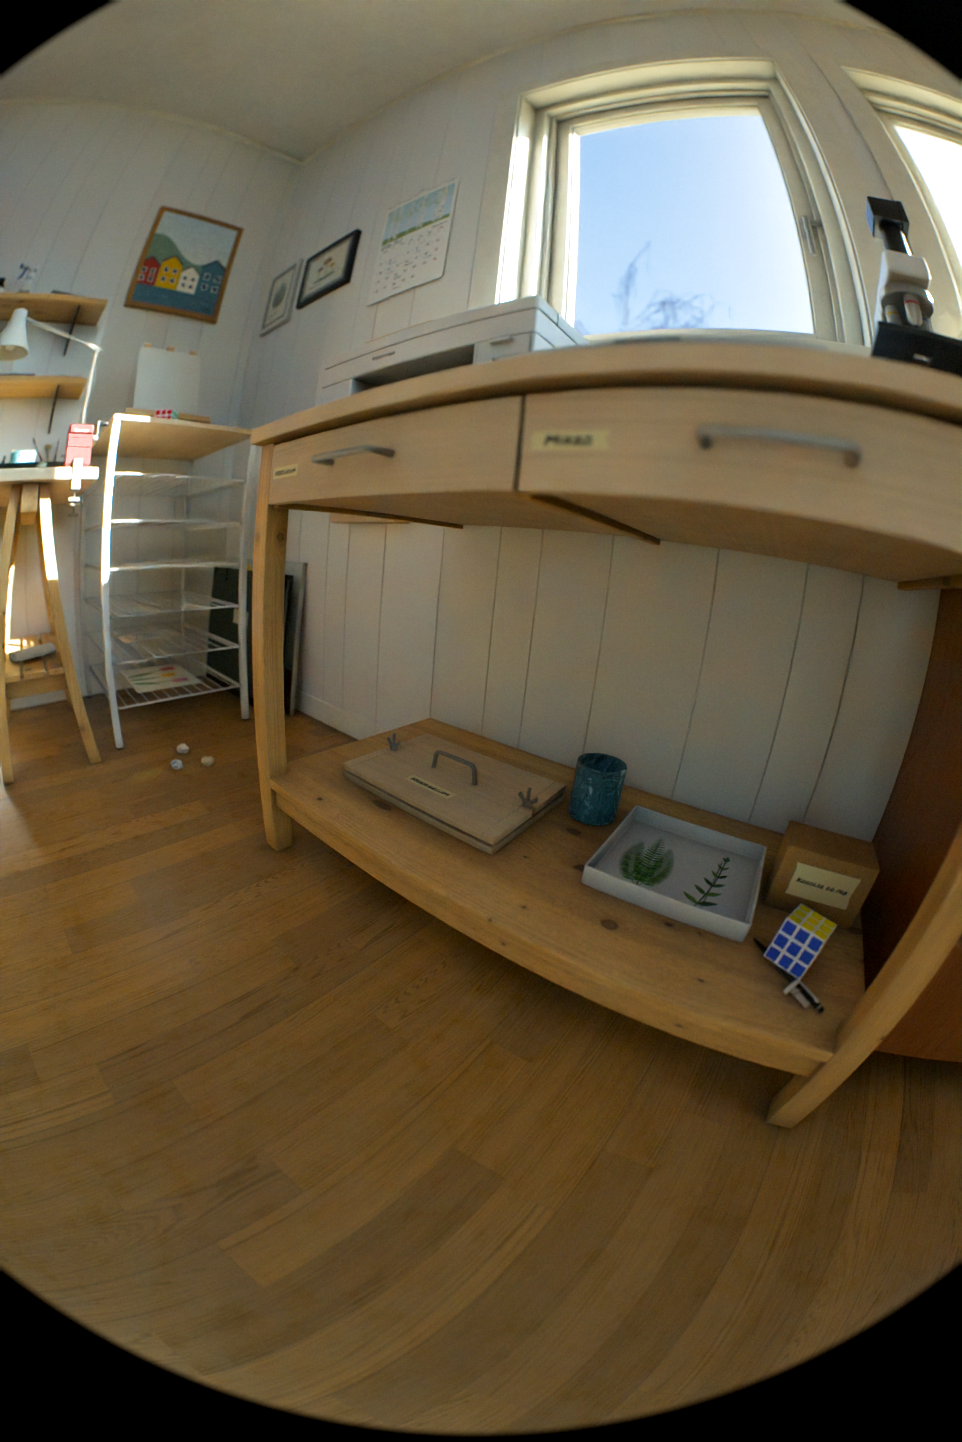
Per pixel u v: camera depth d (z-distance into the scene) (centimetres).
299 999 49.2
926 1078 25.3
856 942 41.1
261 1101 33.0
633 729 87.2
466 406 41.1
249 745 122.5
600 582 87.0
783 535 39.7
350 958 58.2
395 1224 21.6
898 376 18.5
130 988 41.8
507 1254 18.7
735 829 71.4
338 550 131.1
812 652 65.5
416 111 86.3
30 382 79.8
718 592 74.1
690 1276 12.6
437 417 43.3
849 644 61.4
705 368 27.0
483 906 52.2
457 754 88.3
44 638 110.0
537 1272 16.4
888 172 25.8
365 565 124.9
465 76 71.1
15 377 74.0
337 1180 25.6
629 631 85.1
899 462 21.1
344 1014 48.3
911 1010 26.5
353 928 64.4
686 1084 38.5
